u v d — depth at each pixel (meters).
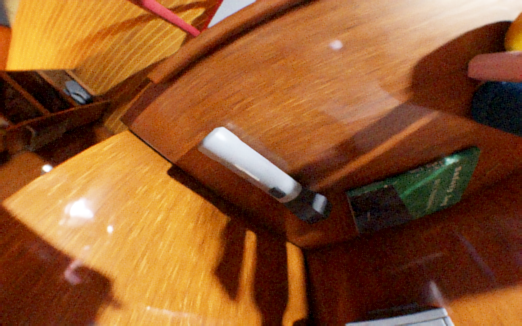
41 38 0.467
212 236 0.183
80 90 0.716
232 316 0.125
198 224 0.177
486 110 0.089
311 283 0.283
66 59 0.615
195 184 0.211
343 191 0.212
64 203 0.081
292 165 0.186
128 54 0.669
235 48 0.103
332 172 0.190
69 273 0.060
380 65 0.102
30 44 0.474
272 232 0.298
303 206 0.179
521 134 0.068
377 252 0.262
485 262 0.125
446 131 0.135
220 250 0.178
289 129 0.156
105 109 0.929
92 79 0.755
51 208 0.071
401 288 0.182
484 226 0.159
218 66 0.115
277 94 0.132
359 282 0.234
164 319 0.082
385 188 0.185
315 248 0.349
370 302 0.191
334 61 0.106
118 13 0.470
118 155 0.138
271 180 0.161
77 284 0.059
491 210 0.165
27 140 0.477
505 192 0.161
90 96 0.780
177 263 0.128
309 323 0.200
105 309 0.061
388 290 0.192
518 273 0.085
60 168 0.087
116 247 0.096
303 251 0.358
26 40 0.447
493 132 0.120
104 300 0.065
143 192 0.144
